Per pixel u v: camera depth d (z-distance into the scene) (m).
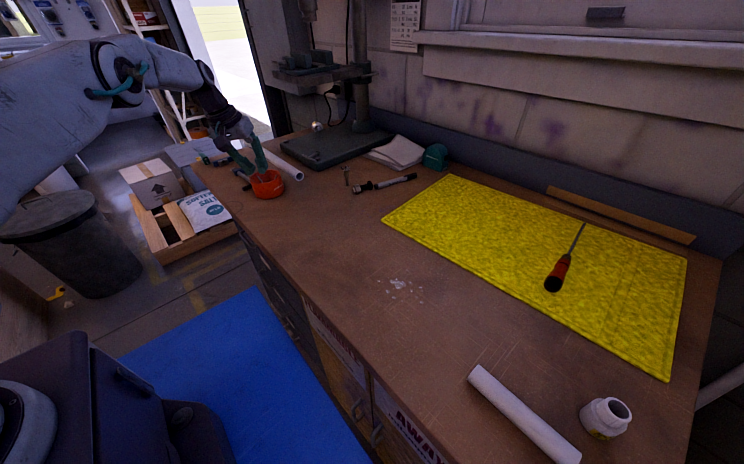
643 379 0.366
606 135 0.585
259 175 0.746
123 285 1.711
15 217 1.342
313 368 1.316
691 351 0.393
